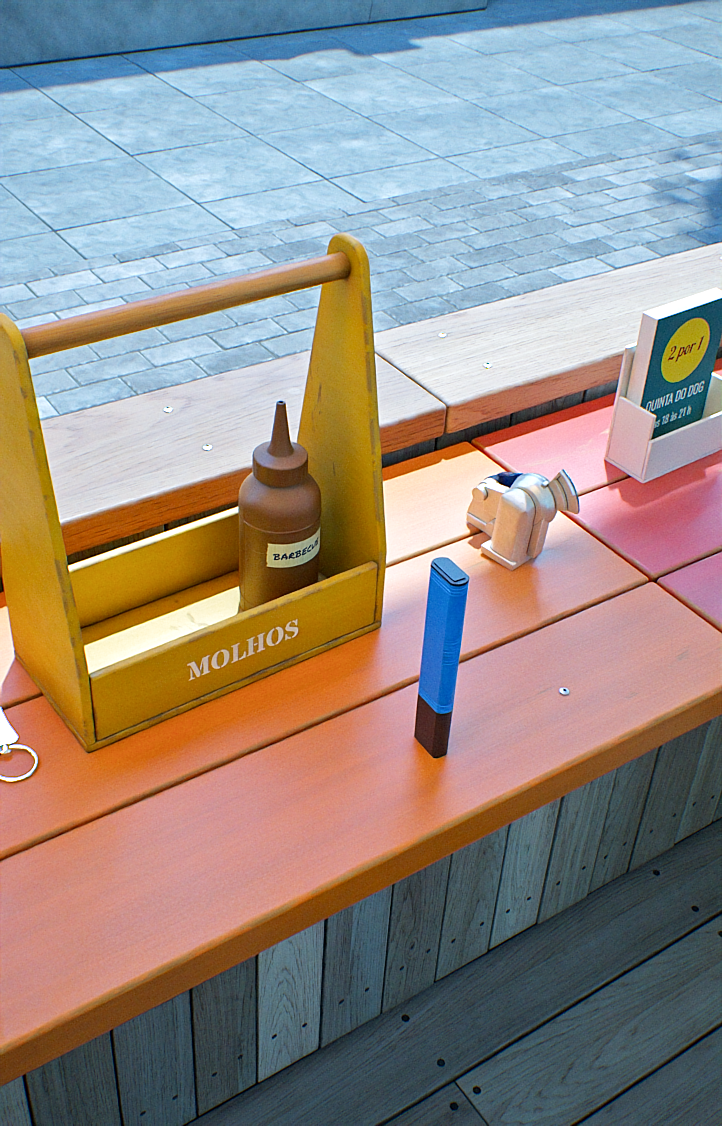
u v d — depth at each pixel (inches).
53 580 32.05
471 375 48.99
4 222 157.91
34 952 29.57
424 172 179.69
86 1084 58.18
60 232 156.46
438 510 45.02
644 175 183.59
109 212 162.20
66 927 30.17
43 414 121.68
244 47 225.42
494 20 249.60
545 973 74.27
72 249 152.55
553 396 50.27
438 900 68.06
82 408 123.24
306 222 162.95
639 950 75.90
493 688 37.69
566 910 77.98
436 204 170.28
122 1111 61.27
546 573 42.38
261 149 183.74
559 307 54.26
